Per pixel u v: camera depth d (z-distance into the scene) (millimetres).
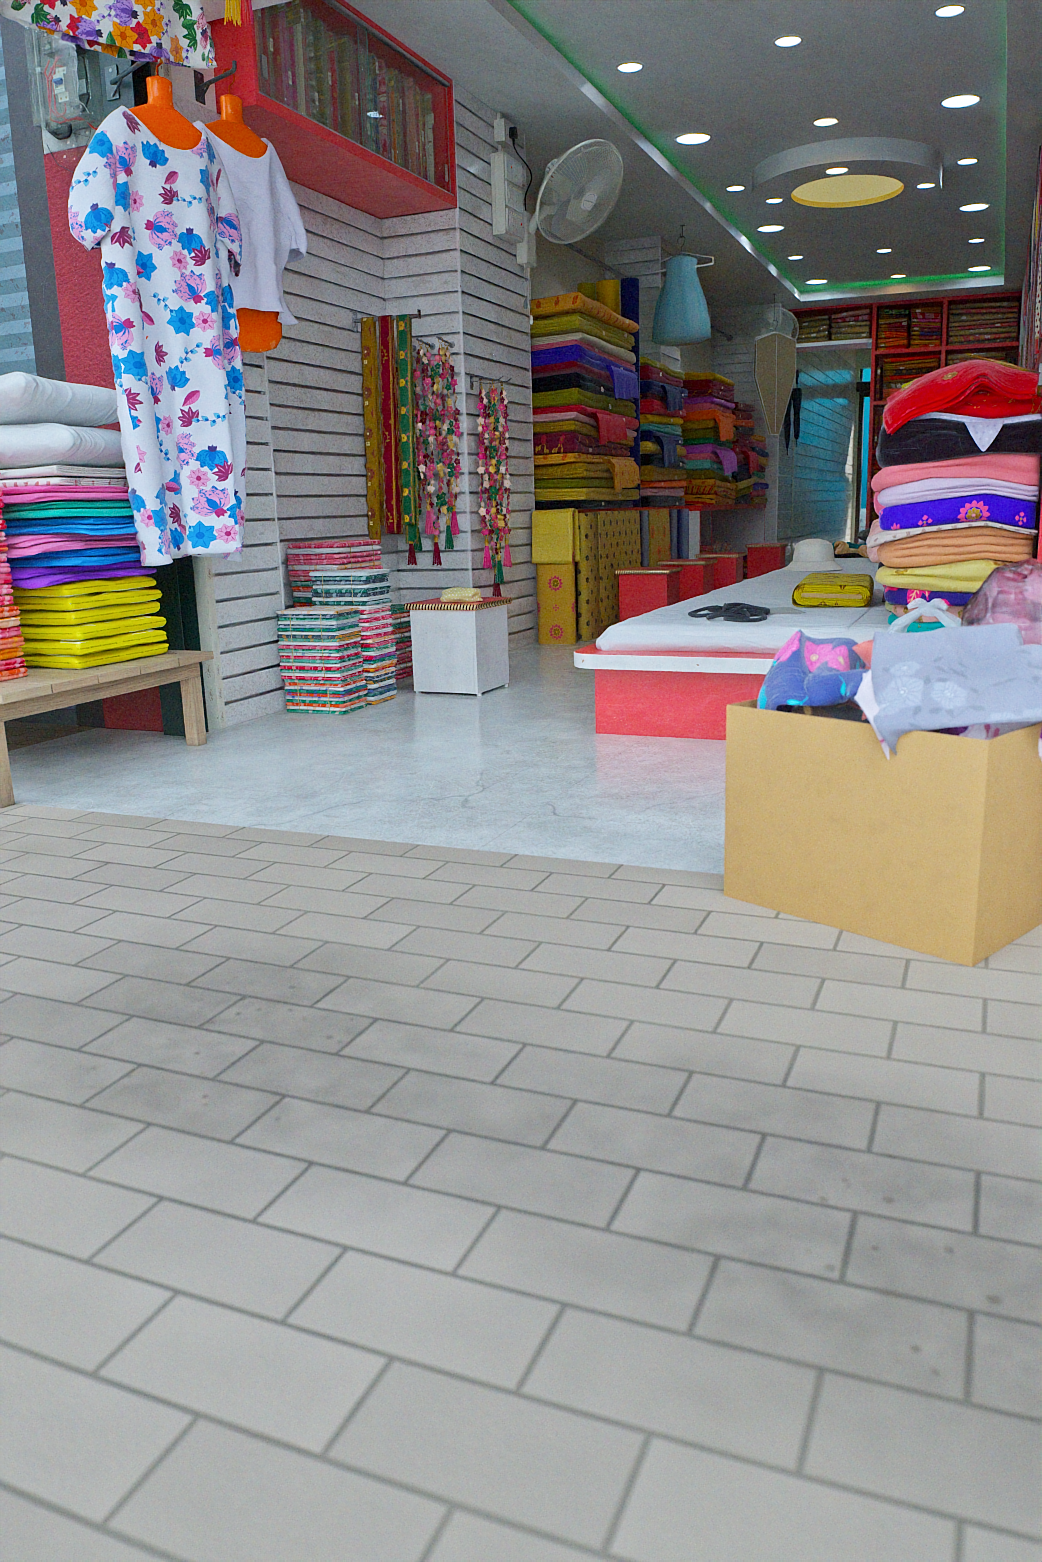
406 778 2628
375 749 2959
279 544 3517
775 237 7134
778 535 9474
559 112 4467
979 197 6237
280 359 3801
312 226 3897
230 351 2885
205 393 2767
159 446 2802
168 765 2841
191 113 2996
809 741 1609
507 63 3948
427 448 4467
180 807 2424
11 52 2966
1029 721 1516
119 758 2942
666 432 6408
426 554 4577
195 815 2355
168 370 2734
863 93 4590
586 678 4070
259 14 3092
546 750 2886
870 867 1570
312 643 3460
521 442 4897
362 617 3563
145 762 2884
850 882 1600
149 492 2728
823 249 7504
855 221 6753
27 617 2745
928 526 2768
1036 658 1532
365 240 4221
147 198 2632
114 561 2731
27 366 3223
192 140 2726
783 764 1650
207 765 2827
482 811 2322
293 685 3522
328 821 2280
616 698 3034
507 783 2552
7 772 2466
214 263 2790
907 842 1520
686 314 6349
